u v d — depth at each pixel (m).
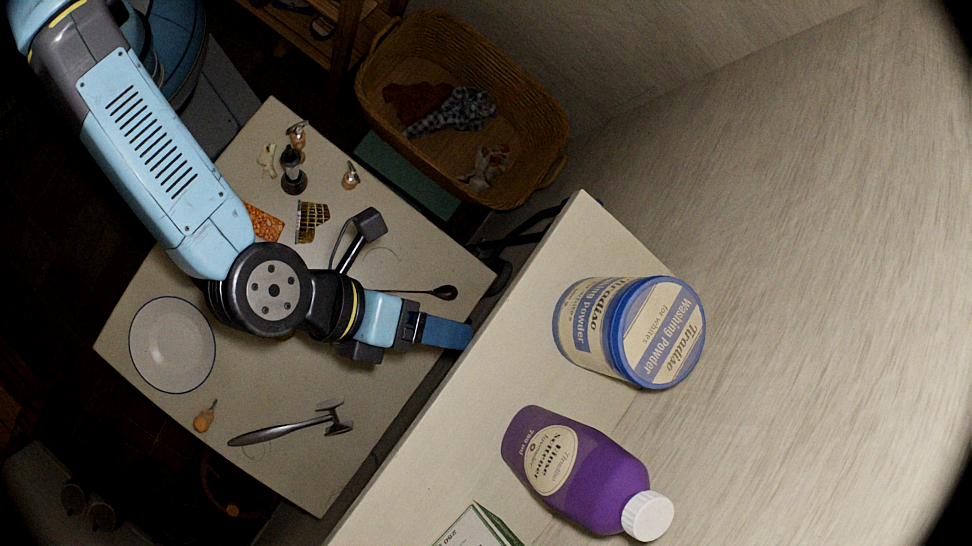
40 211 1.430
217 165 0.887
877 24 0.552
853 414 0.319
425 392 1.219
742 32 0.870
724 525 0.360
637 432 0.543
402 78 1.420
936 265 0.312
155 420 1.377
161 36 1.000
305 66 1.757
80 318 1.477
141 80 0.331
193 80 1.193
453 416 0.521
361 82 1.173
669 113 1.083
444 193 1.457
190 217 0.367
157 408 1.382
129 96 0.325
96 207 1.511
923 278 0.321
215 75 1.527
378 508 0.494
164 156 0.350
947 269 0.298
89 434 1.456
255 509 1.319
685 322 0.452
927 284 0.313
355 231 0.961
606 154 1.268
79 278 1.482
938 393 0.252
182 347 0.850
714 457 0.425
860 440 0.298
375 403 0.959
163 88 1.083
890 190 0.408
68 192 1.473
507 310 0.542
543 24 1.251
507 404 0.539
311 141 0.942
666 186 0.879
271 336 0.413
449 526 0.510
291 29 1.458
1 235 1.362
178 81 1.121
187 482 1.568
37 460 1.272
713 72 1.010
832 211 0.479
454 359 1.208
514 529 0.536
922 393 0.267
